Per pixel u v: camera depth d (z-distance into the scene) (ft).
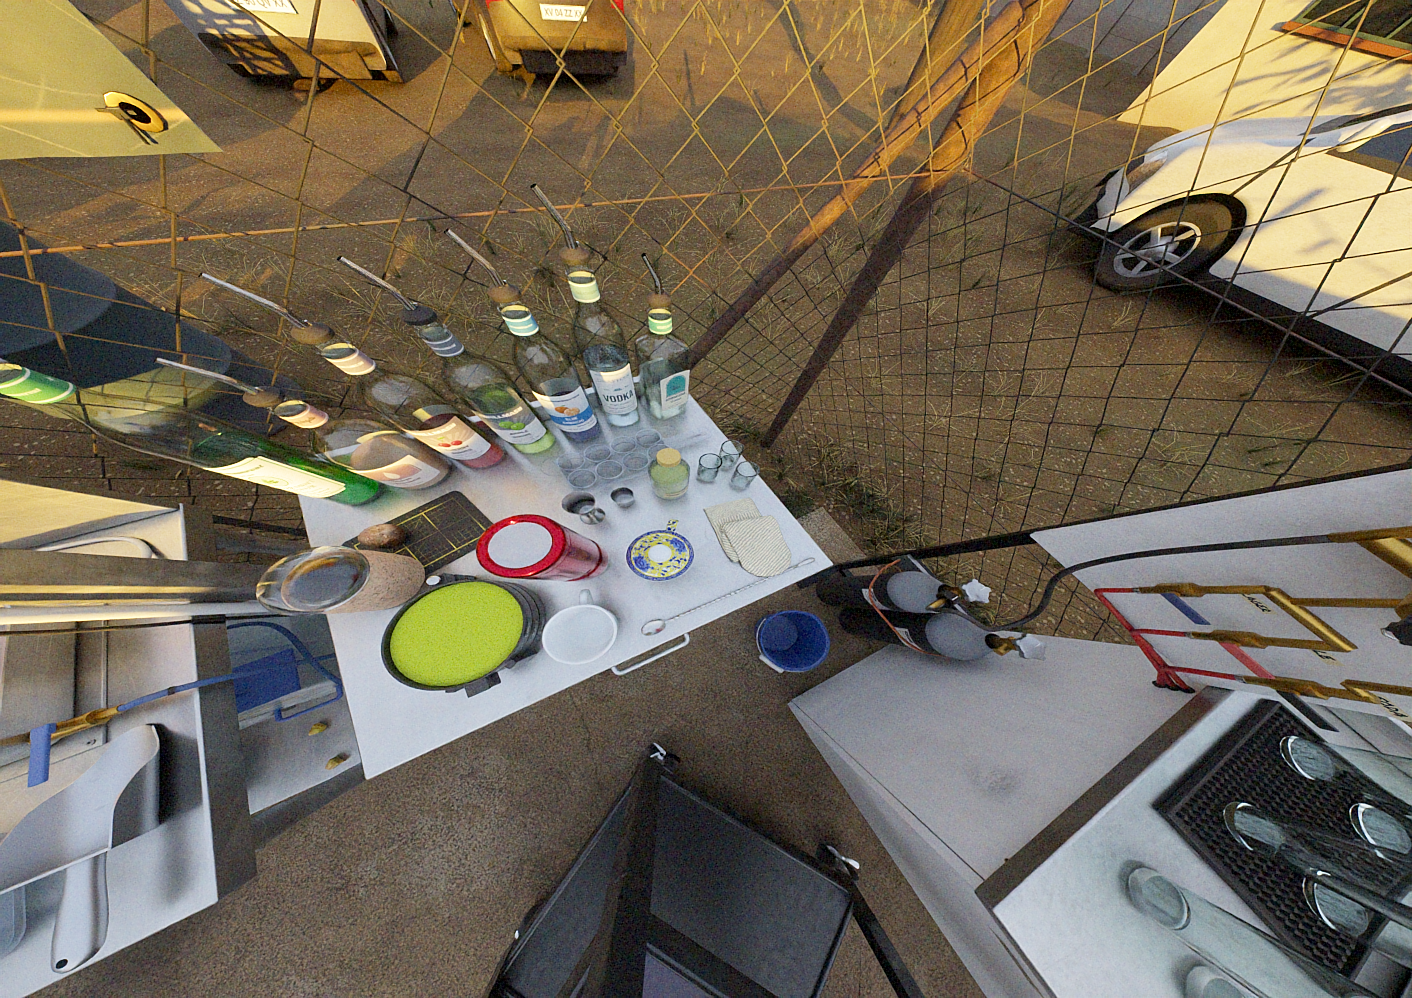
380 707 1.360
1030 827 1.450
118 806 1.107
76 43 0.685
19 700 1.209
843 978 2.985
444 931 2.904
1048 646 2.630
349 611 1.329
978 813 1.599
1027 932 1.188
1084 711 1.910
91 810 1.185
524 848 3.176
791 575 1.758
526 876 3.095
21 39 0.663
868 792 2.202
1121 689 1.952
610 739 3.606
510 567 0.914
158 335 3.686
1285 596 1.256
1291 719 1.586
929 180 1.951
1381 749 1.555
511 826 3.235
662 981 1.529
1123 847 1.320
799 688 3.985
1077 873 1.273
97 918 1.031
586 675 1.474
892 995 2.967
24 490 1.310
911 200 2.067
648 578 1.310
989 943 1.606
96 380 3.461
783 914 2.702
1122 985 1.151
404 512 1.726
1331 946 1.221
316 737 2.923
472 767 3.403
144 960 2.696
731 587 1.702
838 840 3.402
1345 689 1.270
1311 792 1.440
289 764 2.830
